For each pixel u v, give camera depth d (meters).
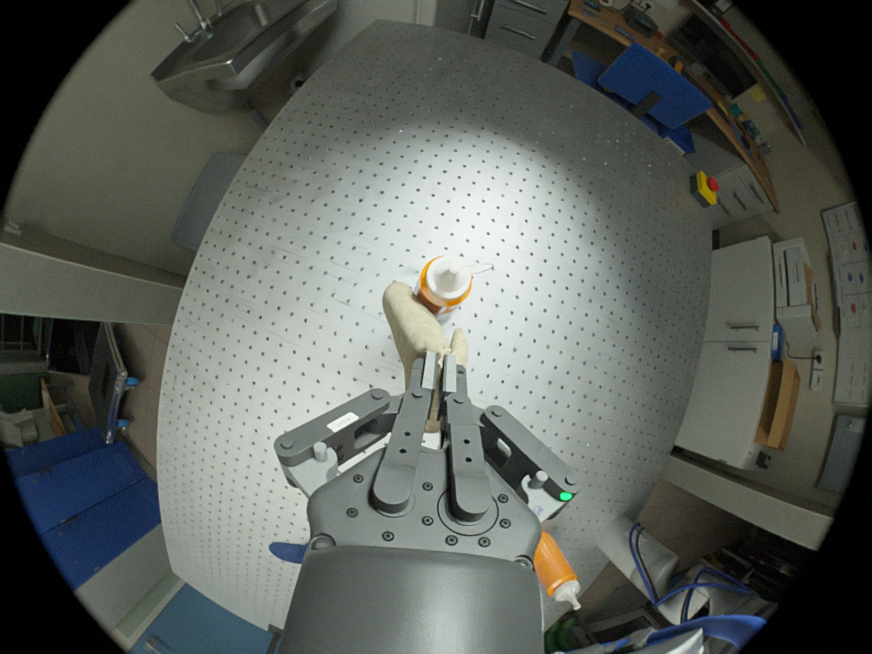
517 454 0.116
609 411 0.446
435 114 0.438
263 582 0.386
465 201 0.437
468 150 0.440
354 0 0.429
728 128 0.558
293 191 0.417
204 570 0.370
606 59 1.030
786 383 0.405
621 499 0.446
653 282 0.461
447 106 0.444
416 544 0.074
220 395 0.399
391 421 0.134
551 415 0.440
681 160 0.489
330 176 0.422
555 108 0.459
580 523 0.438
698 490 0.639
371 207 0.426
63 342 0.700
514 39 0.863
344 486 0.089
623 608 1.220
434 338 0.202
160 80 0.260
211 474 0.391
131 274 0.378
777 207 0.589
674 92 0.486
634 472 0.450
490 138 0.444
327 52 0.697
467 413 0.131
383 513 0.082
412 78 0.438
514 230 0.441
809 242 0.372
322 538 0.071
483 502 0.083
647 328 0.457
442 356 0.176
